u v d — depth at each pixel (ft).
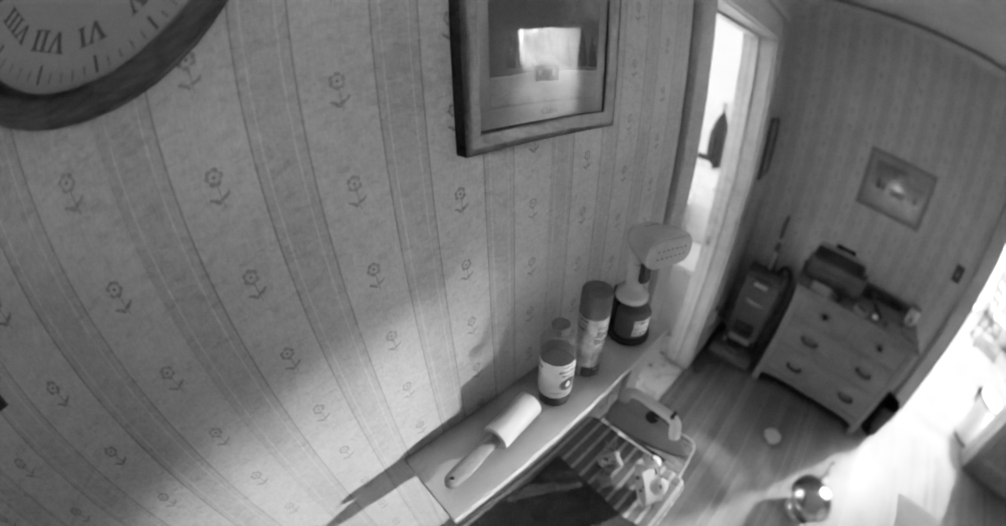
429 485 1.846
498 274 1.860
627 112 2.023
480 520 2.733
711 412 6.683
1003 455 2.851
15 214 0.359
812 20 4.367
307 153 0.979
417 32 1.023
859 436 5.576
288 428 1.329
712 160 7.254
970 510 3.024
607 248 2.558
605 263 2.635
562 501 2.867
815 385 6.088
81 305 0.597
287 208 1.009
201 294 0.899
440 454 2.009
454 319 1.777
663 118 2.357
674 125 2.519
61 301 0.540
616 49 1.601
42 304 0.487
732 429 6.300
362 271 1.307
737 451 5.890
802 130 5.600
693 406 6.845
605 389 2.387
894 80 3.682
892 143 4.228
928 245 4.235
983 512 2.758
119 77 0.428
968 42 1.956
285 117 0.881
